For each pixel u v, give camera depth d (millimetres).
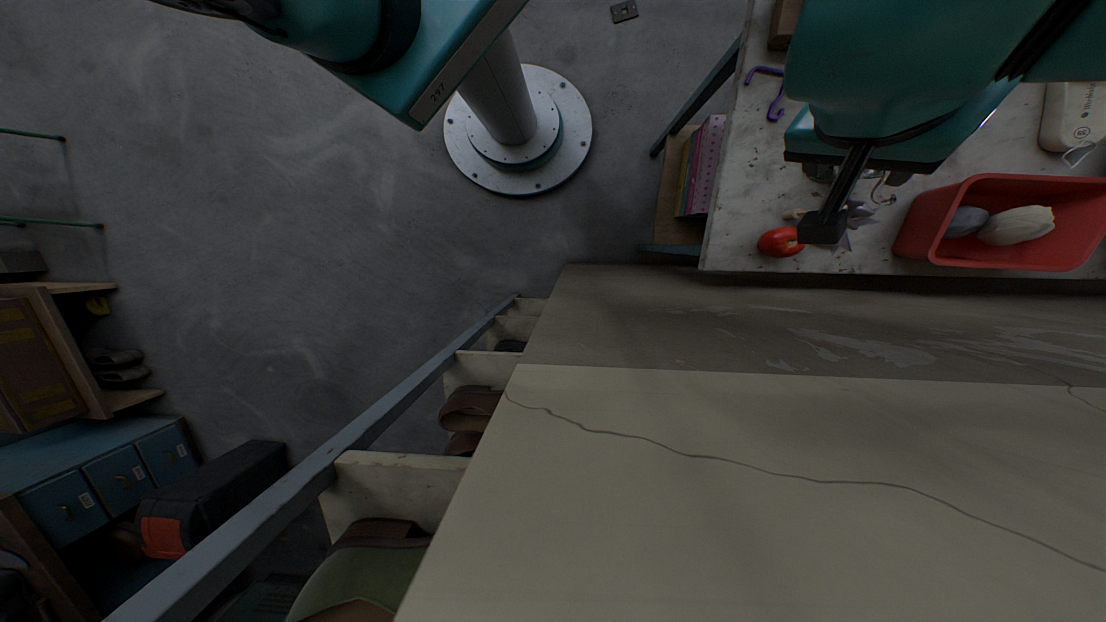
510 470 107
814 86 152
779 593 71
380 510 328
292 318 1488
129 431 1579
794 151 247
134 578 1625
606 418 141
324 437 1722
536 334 268
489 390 618
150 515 1301
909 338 277
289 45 359
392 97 438
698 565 77
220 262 1417
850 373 197
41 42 1169
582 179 1202
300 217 1324
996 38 108
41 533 1239
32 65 1197
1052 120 439
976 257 512
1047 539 85
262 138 1230
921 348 250
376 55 402
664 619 65
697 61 1056
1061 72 113
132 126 1247
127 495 1494
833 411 150
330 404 1644
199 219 1356
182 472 1705
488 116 821
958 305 450
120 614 180
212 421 1738
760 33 438
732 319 337
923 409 154
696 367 202
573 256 1302
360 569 278
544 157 1096
